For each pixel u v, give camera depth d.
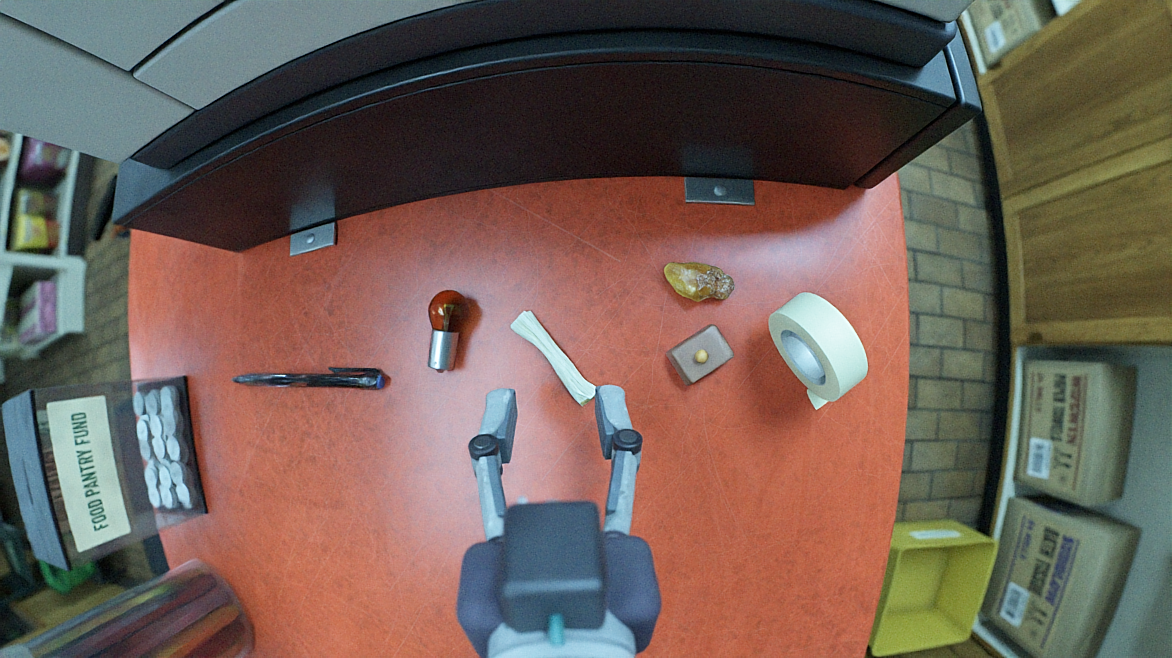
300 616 0.277
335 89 0.105
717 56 0.102
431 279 0.221
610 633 0.095
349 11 0.070
